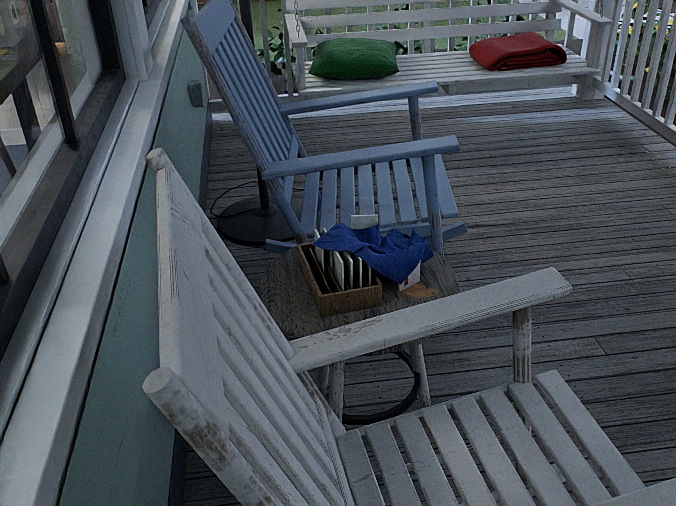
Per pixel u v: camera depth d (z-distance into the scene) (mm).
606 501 917
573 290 2499
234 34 2145
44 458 720
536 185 3234
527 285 1323
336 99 2387
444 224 2946
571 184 3230
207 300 839
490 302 1299
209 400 656
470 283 2560
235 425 718
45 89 3758
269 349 1137
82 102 1523
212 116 4177
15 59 1579
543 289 1305
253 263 2729
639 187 3181
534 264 2655
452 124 3933
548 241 2797
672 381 2078
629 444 1874
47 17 1203
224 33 2020
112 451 1141
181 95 2667
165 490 1571
